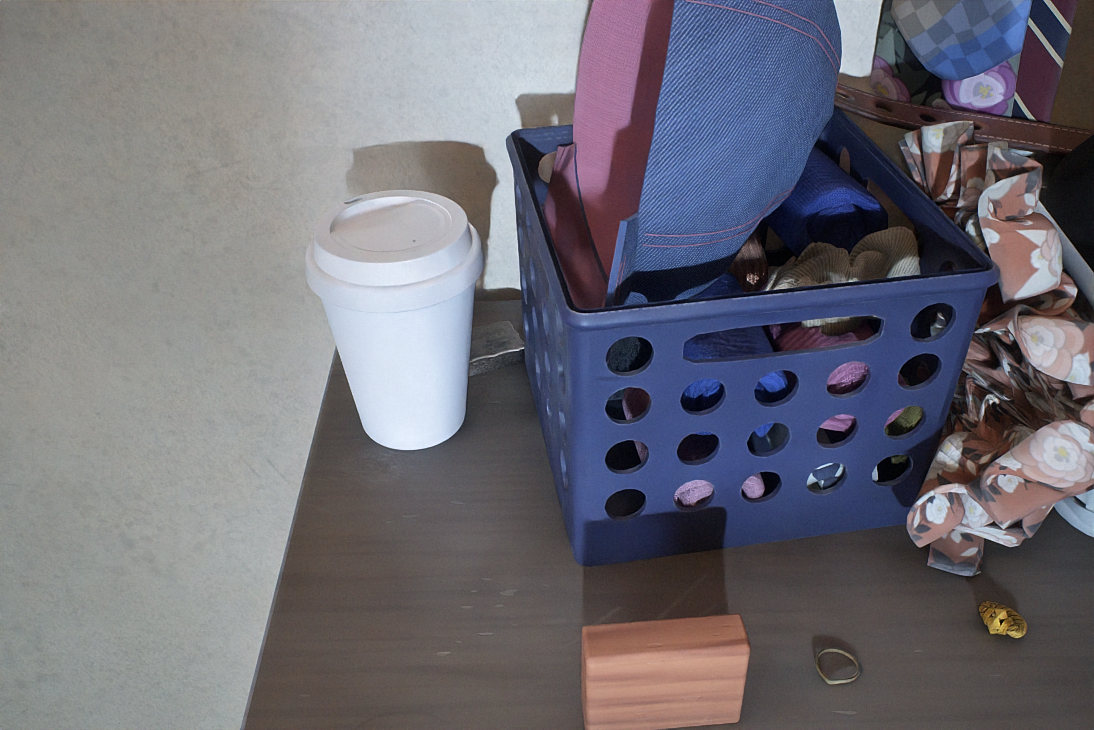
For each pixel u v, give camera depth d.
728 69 0.404
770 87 0.412
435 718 0.437
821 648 0.463
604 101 0.556
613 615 0.480
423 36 0.611
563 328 0.437
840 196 0.506
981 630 0.470
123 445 0.793
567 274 0.564
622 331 0.421
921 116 0.587
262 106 0.635
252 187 0.667
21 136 0.643
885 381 0.462
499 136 0.650
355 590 0.495
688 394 0.469
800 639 0.467
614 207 0.559
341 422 0.597
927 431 0.486
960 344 0.456
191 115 0.637
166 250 0.693
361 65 0.621
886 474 0.526
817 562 0.504
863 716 0.435
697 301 0.422
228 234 0.687
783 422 0.467
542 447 0.576
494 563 0.507
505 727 0.433
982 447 0.462
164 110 0.635
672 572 0.501
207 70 0.621
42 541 0.852
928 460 0.499
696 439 0.500
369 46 0.614
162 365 0.749
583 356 0.426
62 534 0.847
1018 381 0.482
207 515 0.839
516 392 0.617
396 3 0.600
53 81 0.622
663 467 0.472
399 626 0.477
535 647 0.466
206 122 0.640
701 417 0.457
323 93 0.631
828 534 0.519
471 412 0.602
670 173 0.415
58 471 0.807
